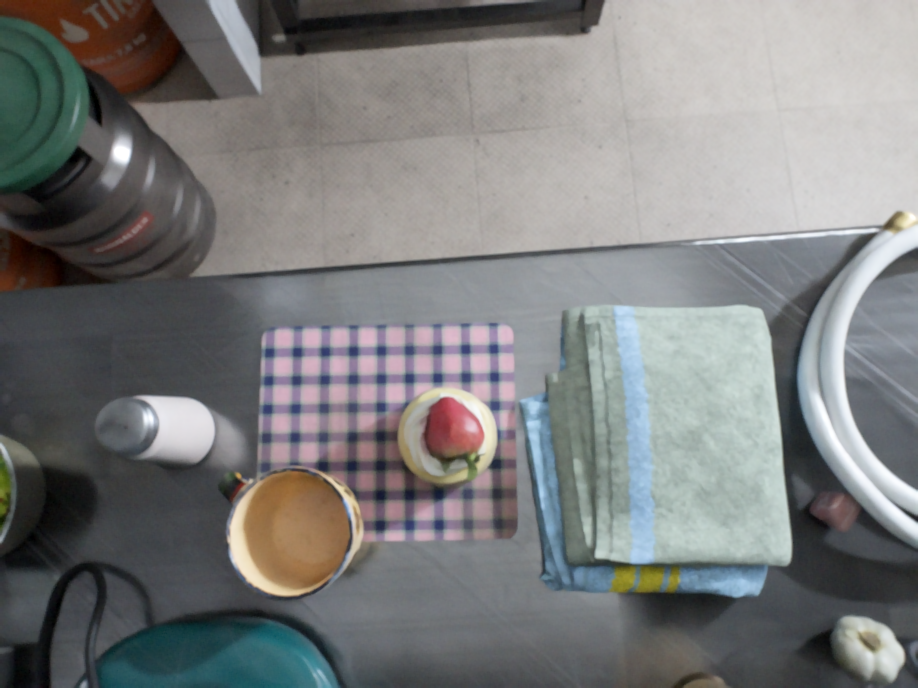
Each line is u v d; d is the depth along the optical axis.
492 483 0.592
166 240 1.349
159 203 1.270
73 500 0.600
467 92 1.582
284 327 0.620
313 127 1.575
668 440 0.554
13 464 0.550
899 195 1.519
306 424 0.604
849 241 0.627
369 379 0.610
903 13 1.596
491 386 0.607
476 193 1.540
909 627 0.569
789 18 1.599
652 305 0.621
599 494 0.557
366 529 0.588
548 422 0.587
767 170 1.535
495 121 1.568
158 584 0.587
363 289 0.628
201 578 0.587
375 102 1.582
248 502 0.530
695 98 1.569
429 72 1.593
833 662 0.566
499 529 0.585
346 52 1.606
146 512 0.597
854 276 0.586
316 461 0.598
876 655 0.531
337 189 1.547
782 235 0.631
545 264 0.629
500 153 1.555
